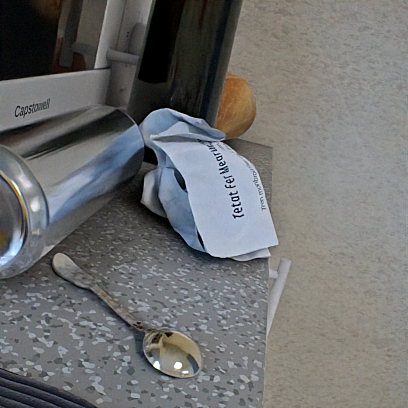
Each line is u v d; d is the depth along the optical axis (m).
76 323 0.198
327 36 0.618
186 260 0.278
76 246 0.262
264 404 0.772
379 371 0.732
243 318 0.233
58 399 0.151
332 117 0.644
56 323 0.195
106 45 0.485
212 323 0.223
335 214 0.678
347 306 0.711
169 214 0.308
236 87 0.544
